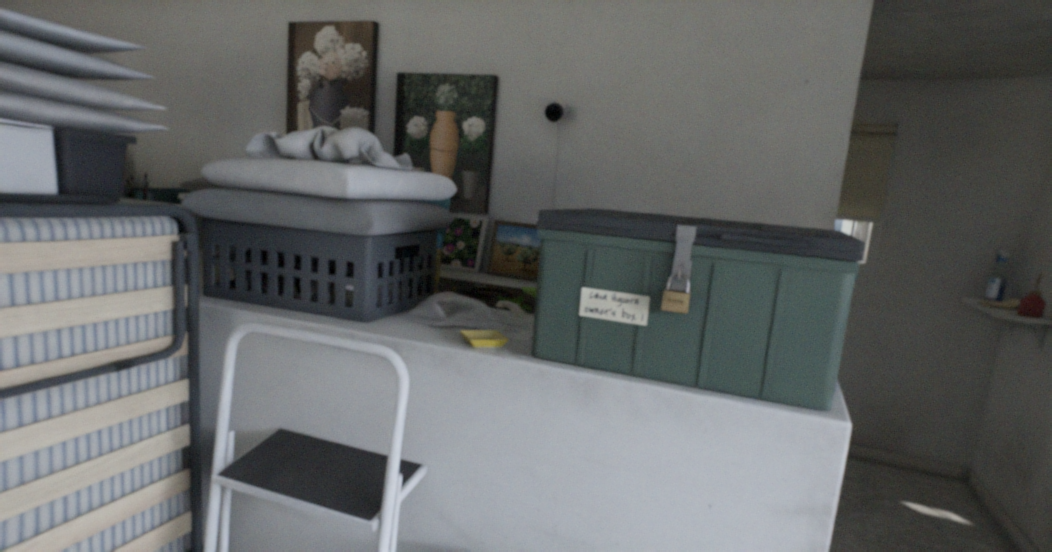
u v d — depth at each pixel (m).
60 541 1.257
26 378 1.151
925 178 3.307
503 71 2.302
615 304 1.209
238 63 2.717
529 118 2.293
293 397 1.489
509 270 2.355
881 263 3.437
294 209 1.458
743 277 1.122
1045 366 2.786
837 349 1.089
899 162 3.338
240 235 1.557
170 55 2.844
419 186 1.605
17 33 1.511
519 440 1.292
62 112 1.497
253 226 1.540
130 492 1.384
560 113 2.161
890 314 3.458
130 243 1.290
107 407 1.296
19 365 1.147
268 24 2.634
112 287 1.278
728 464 1.147
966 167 3.238
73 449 1.255
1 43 1.390
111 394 1.309
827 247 1.061
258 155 1.612
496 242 2.378
